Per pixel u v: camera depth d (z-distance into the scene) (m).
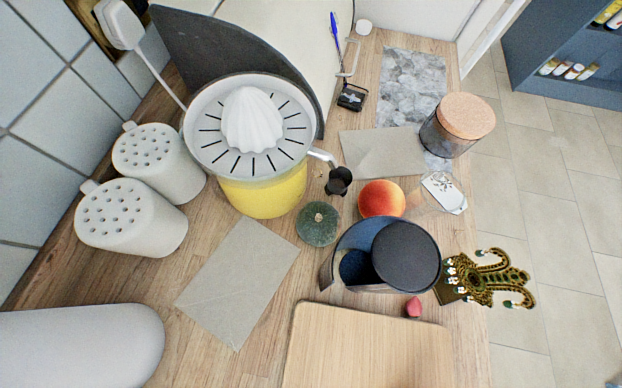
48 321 0.181
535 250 1.350
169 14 0.288
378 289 0.222
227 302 0.322
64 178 0.286
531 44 1.799
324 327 0.300
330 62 0.418
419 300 0.322
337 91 0.504
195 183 0.363
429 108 0.501
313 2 0.383
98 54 0.295
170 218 0.310
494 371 1.090
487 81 1.927
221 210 0.377
